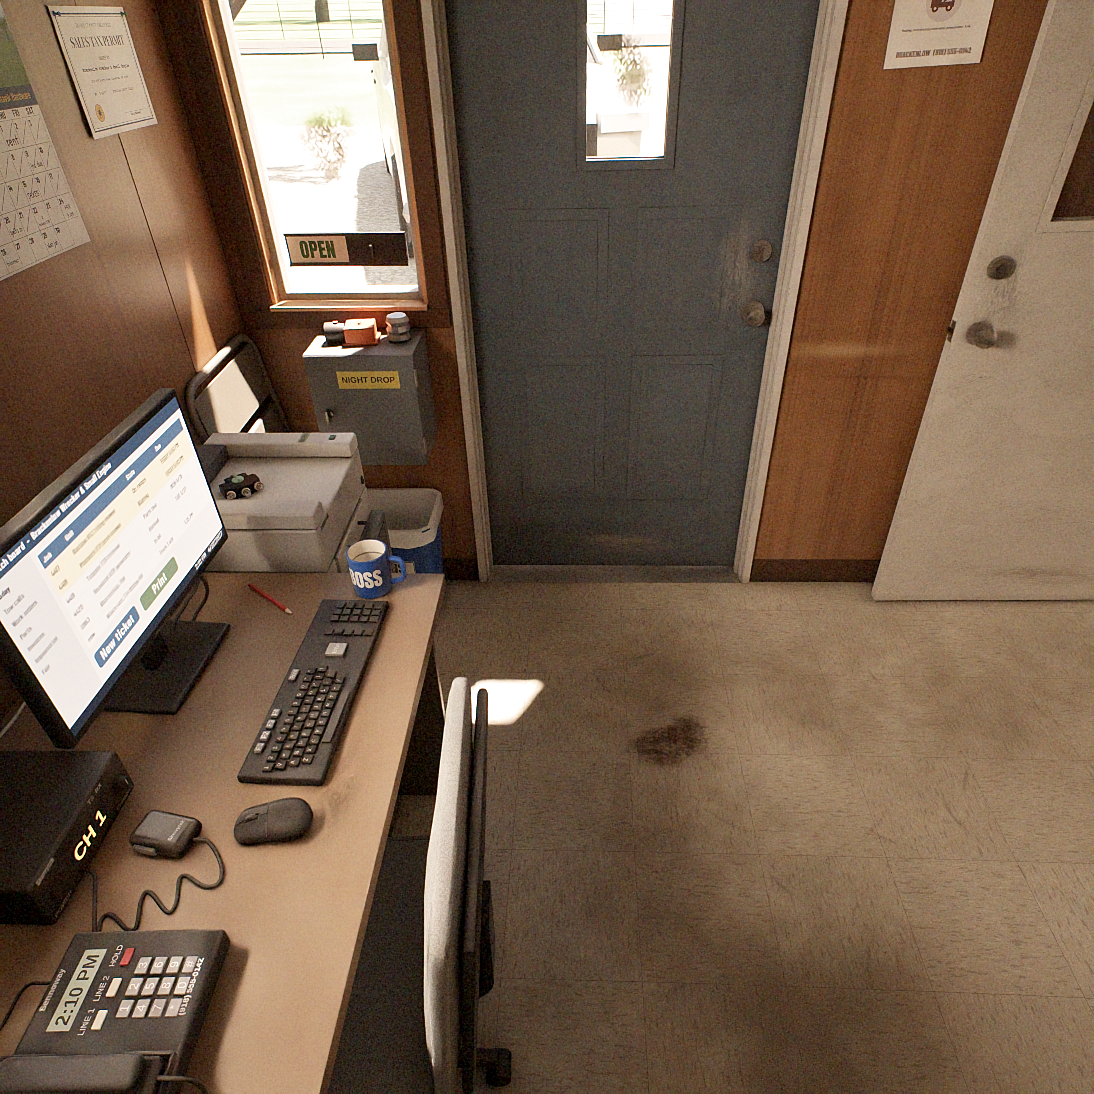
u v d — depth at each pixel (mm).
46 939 1015
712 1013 1607
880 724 2212
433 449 2474
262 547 1650
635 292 2227
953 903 1786
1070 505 2393
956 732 2184
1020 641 2474
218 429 2021
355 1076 1121
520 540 2769
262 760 1218
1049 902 1786
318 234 2141
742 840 1924
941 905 1783
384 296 2220
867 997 1627
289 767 1206
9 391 1343
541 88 1938
